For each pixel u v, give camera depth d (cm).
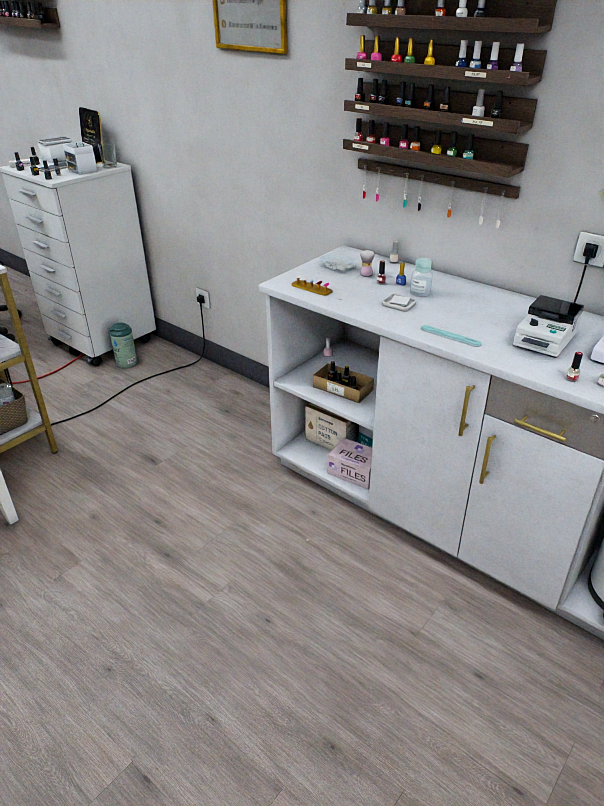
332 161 221.2
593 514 165.0
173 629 190.1
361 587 202.6
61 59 292.8
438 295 196.2
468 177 192.1
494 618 192.9
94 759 159.5
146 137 278.7
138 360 322.5
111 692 173.9
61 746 162.2
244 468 251.5
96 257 293.4
